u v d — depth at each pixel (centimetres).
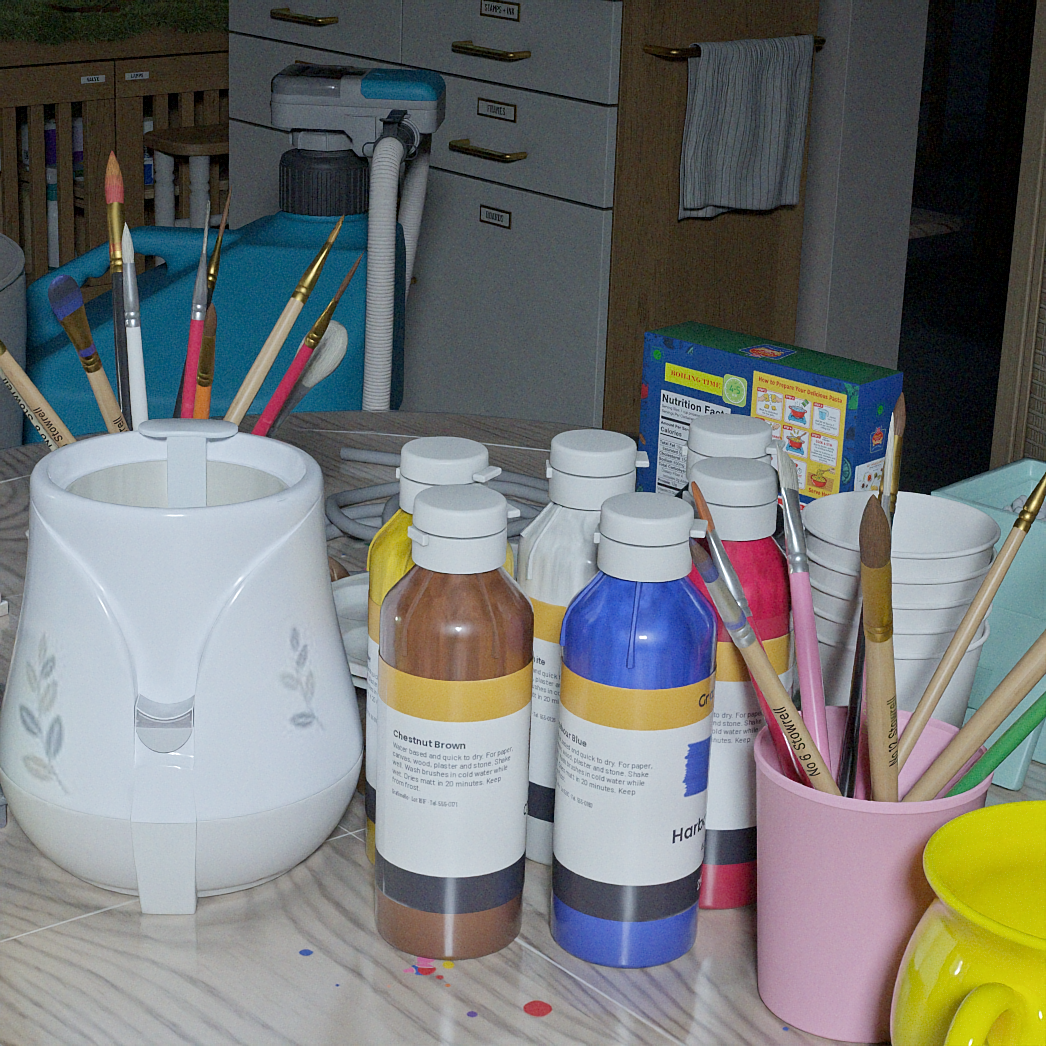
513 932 81.8
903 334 486.1
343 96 232.1
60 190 417.1
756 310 348.1
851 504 91.7
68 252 421.4
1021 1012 63.8
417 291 356.4
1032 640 95.9
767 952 77.6
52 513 80.9
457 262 347.8
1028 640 96.0
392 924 81.1
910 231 370.9
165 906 82.9
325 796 84.0
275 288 232.2
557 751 80.5
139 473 87.6
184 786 80.7
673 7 319.8
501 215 337.9
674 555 76.9
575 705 78.4
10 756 83.6
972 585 86.5
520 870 81.3
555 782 86.4
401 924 80.7
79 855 82.5
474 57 336.0
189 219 427.1
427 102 231.7
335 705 84.5
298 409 227.5
